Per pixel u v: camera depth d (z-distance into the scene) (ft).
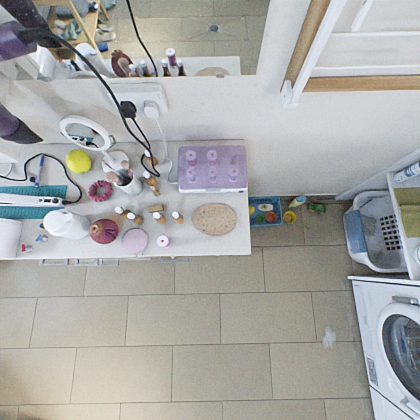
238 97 2.106
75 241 2.473
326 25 1.285
